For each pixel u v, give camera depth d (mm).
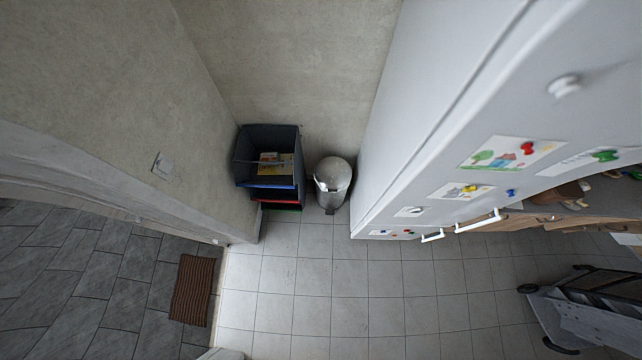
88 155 384
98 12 389
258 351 1389
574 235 1781
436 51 389
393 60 689
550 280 1589
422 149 478
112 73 428
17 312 1433
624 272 1373
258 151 1483
